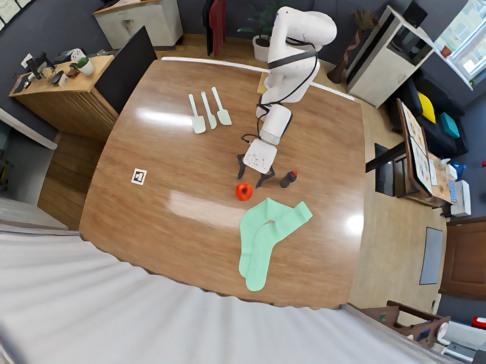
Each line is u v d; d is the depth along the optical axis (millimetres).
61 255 399
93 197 696
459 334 599
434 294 1330
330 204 744
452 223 1471
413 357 196
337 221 727
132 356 187
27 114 1010
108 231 664
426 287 1364
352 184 773
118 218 682
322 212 734
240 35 1954
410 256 1471
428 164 738
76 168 1540
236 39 2022
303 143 809
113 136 777
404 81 1459
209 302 535
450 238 1450
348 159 804
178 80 875
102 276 426
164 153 765
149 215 695
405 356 212
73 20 1025
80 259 448
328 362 265
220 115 815
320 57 1968
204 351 272
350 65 1899
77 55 893
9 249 206
